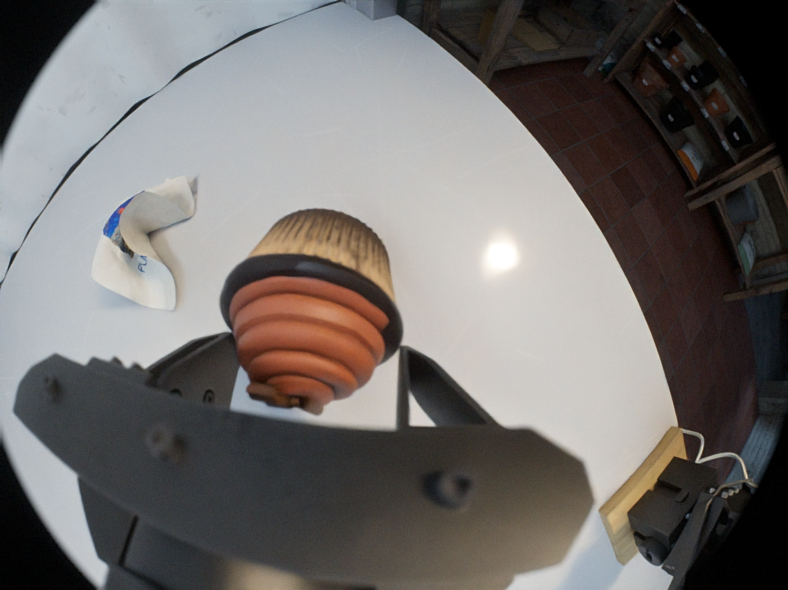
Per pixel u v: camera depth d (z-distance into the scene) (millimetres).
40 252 205
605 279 228
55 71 98
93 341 198
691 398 994
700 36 521
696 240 1130
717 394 1003
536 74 1208
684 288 1076
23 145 124
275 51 251
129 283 188
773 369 1063
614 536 175
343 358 83
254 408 201
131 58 172
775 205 616
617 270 230
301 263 78
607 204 1105
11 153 110
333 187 228
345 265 83
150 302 205
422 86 248
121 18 116
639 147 1188
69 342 195
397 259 221
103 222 215
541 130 1141
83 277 206
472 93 249
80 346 196
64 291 202
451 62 256
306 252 84
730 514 62
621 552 170
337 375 81
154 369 80
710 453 946
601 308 224
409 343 213
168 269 192
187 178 225
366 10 254
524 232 229
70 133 184
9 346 180
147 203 171
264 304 79
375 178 230
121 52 155
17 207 166
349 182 229
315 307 79
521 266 225
